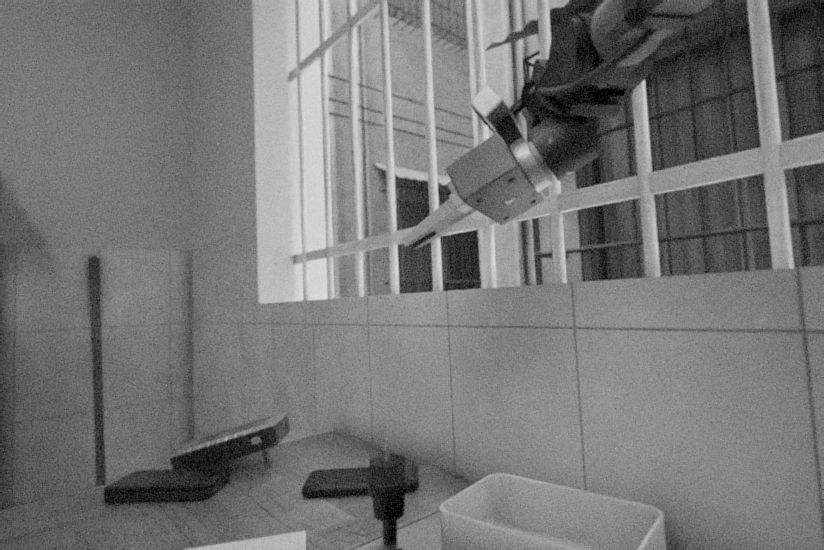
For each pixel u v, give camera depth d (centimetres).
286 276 124.5
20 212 136.7
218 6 145.6
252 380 121.6
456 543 41.2
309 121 132.7
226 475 64.4
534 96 46.0
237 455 68.2
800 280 37.2
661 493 45.0
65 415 139.6
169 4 168.0
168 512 56.2
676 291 44.2
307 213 130.0
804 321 37.0
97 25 153.0
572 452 52.1
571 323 52.4
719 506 41.3
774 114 46.4
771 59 46.9
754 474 39.4
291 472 67.9
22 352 134.5
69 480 139.0
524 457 57.0
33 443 134.4
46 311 138.7
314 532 49.6
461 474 64.9
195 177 162.0
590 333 50.7
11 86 137.7
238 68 131.8
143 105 159.9
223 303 139.0
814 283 36.6
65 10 147.8
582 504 45.0
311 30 135.6
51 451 136.9
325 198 112.8
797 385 37.3
